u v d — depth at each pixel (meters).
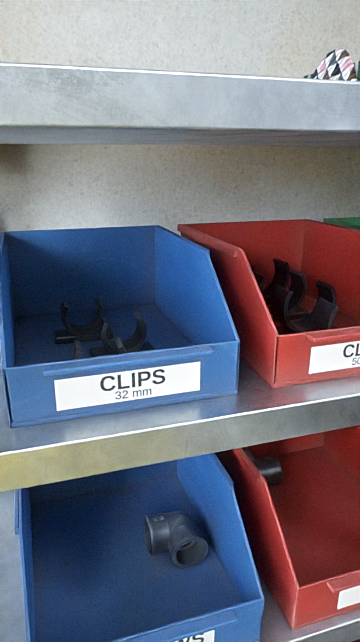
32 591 0.472
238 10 0.602
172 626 0.407
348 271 0.533
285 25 0.626
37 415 0.326
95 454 0.317
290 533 0.574
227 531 0.499
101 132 0.295
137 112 0.256
